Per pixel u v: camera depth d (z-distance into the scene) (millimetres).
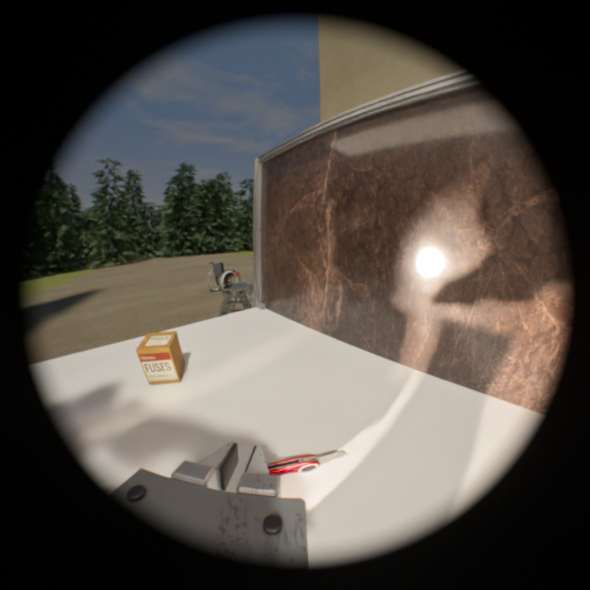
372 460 217
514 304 246
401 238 421
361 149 433
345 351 561
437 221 345
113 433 206
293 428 293
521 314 236
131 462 172
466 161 261
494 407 254
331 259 598
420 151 326
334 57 411
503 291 261
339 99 461
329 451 243
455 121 247
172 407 303
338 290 600
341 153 481
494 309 279
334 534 122
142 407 282
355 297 557
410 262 416
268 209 789
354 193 488
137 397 303
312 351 565
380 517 134
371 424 290
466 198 284
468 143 245
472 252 301
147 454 193
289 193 678
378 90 365
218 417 302
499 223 246
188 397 340
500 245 253
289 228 714
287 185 677
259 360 512
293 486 185
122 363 402
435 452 205
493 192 240
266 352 555
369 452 232
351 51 364
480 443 194
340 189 518
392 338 484
